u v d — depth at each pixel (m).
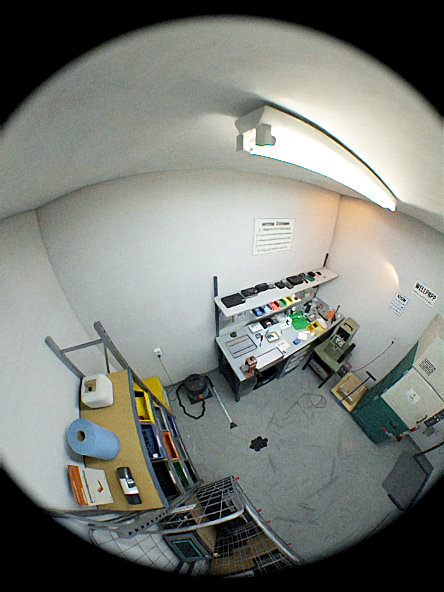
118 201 0.878
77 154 0.222
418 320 1.125
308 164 0.335
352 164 0.311
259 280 1.907
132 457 0.522
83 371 0.942
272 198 1.394
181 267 1.389
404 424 0.773
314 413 1.858
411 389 0.822
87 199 0.752
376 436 1.117
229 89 0.122
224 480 1.093
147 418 1.058
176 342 1.839
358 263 1.873
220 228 1.353
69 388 0.675
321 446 1.415
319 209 1.731
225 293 1.777
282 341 1.965
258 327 2.118
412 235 1.020
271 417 1.904
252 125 0.202
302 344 1.915
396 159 0.171
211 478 1.206
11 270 0.367
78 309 1.095
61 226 0.733
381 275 1.577
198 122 0.251
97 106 0.084
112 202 0.860
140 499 0.306
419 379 0.751
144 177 0.871
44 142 0.083
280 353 1.754
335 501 0.620
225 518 0.224
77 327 1.076
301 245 1.922
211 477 1.218
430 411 0.490
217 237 1.388
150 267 1.257
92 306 1.156
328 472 1.056
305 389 2.213
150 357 1.780
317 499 0.750
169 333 1.719
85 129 0.132
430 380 0.623
